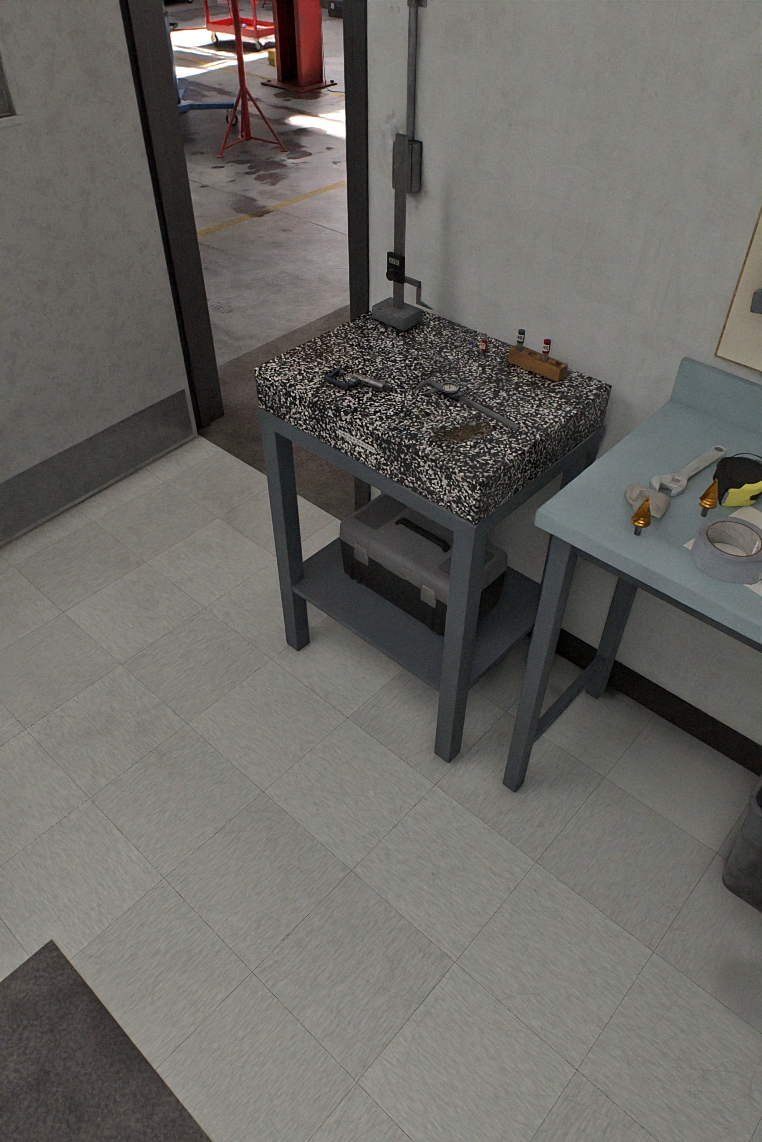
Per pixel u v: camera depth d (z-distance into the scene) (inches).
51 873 71.78
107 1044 61.53
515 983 65.03
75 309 95.97
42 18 78.33
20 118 81.02
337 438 64.30
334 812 76.29
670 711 82.94
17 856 72.94
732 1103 58.75
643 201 57.57
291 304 155.11
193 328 113.07
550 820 75.67
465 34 60.07
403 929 68.24
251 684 87.49
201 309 113.21
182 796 77.50
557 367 64.87
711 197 54.23
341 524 80.22
